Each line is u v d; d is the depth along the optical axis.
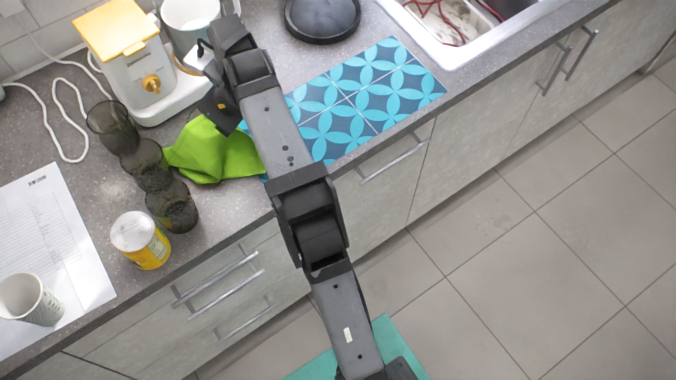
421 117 1.150
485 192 2.084
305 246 0.691
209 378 1.771
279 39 1.248
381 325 0.966
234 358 1.800
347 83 1.189
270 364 1.792
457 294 1.901
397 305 1.882
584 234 2.005
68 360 1.060
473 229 2.014
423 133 1.285
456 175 1.748
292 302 1.720
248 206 1.054
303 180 0.665
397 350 0.946
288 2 1.273
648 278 1.928
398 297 1.895
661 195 2.079
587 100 2.100
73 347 1.030
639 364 1.793
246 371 1.781
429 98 1.171
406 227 2.017
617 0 1.337
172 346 1.358
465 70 1.207
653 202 2.065
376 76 1.198
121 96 1.070
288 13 1.262
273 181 0.661
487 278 1.927
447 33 1.479
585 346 1.819
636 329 1.845
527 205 2.059
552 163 2.143
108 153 1.108
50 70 1.206
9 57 1.152
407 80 1.193
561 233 2.007
